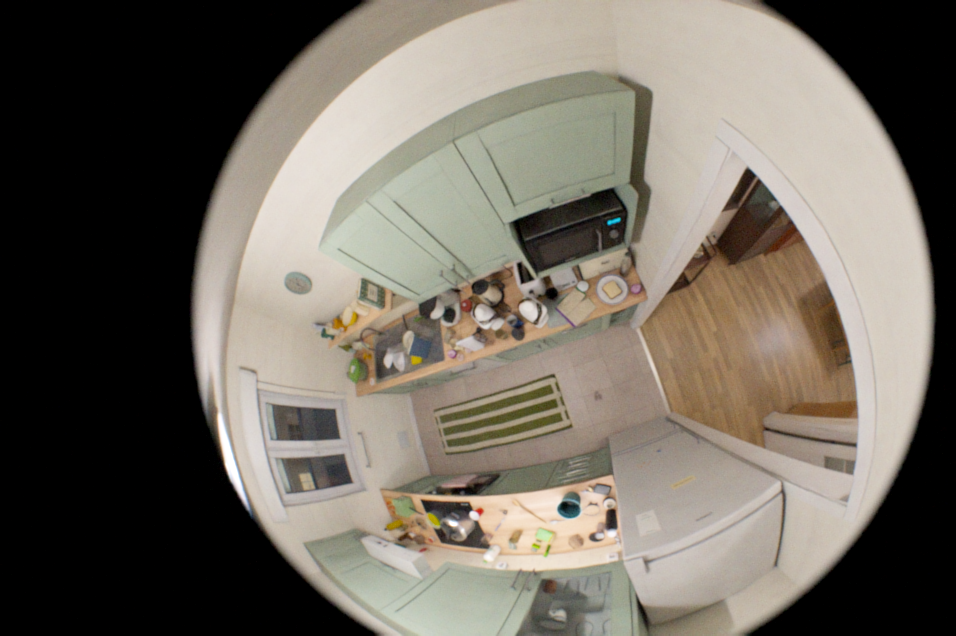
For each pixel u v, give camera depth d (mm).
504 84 530
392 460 1749
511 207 789
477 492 1353
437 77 402
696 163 523
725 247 2258
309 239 662
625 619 220
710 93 296
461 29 249
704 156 473
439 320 1719
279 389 753
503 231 899
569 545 1063
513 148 564
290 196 397
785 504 328
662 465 996
